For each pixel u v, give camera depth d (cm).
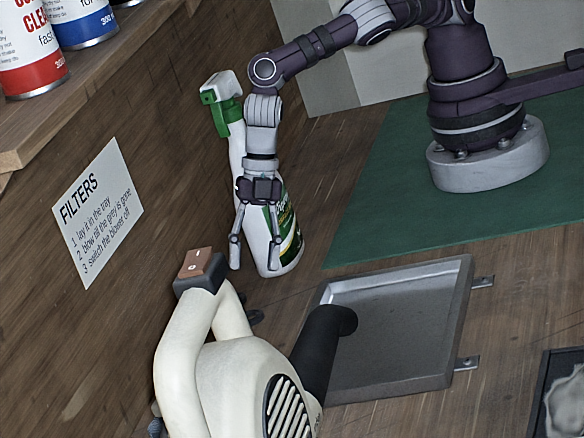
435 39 186.7
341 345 161.3
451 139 189.8
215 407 108.4
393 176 205.4
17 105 130.8
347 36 170.2
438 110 189.9
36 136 120.6
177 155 186.0
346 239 189.4
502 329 153.8
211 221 192.9
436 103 190.8
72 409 146.4
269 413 111.3
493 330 154.2
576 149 193.0
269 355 114.8
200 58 200.8
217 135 201.4
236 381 109.8
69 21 143.5
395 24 172.4
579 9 268.6
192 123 193.2
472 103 187.1
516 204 182.3
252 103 168.8
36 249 145.6
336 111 269.2
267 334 171.1
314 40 169.6
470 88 186.4
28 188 146.5
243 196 170.9
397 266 172.3
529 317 154.4
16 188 144.1
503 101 187.3
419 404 144.7
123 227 166.1
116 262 162.7
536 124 193.4
